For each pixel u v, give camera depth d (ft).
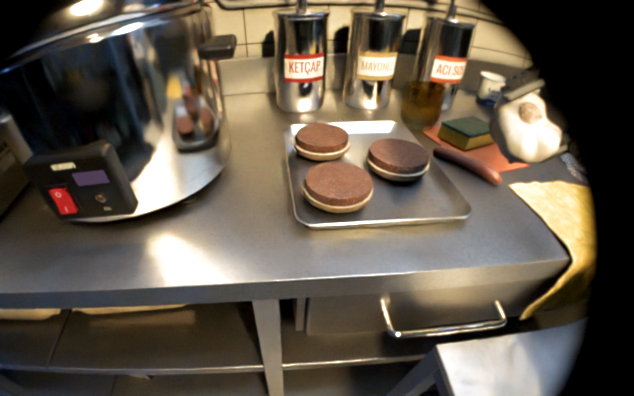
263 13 1.999
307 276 1.055
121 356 2.082
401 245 1.136
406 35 2.109
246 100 2.308
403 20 1.639
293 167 1.515
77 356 2.085
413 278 1.071
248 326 2.211
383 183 1.405
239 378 2.946
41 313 2.197
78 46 0.735
